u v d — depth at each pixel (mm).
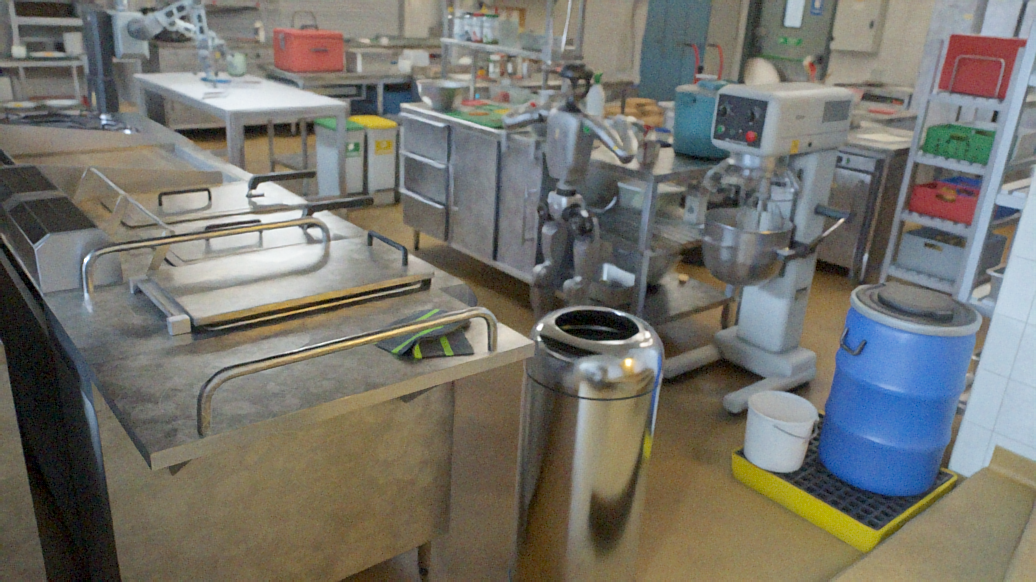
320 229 2164
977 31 4853
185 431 1318
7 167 2329
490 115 4474
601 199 4293
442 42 4794
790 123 3019
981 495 2613
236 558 1863
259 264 1974
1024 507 2563
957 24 6759
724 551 2524
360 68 6111
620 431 1990
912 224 6446
